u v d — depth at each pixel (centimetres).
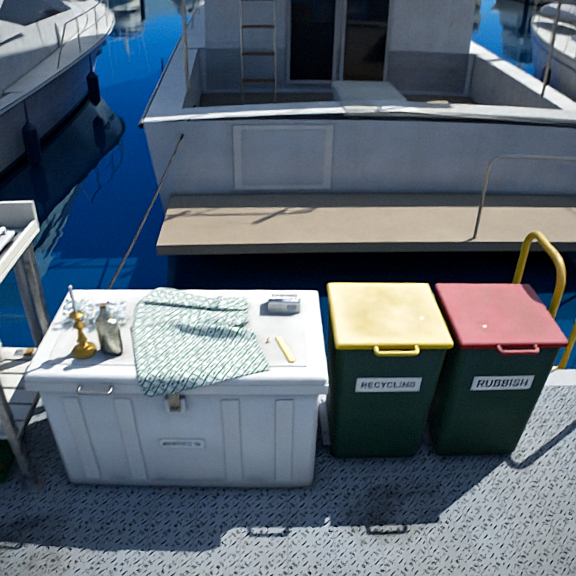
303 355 192.7
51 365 185.4
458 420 217.8
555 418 250.5
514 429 222.2
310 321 210.0
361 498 214.2
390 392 207.5
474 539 197.9
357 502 212.6
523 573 185.3
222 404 191.4
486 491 216.4
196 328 199.9
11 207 205.2
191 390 185.3
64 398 189.0
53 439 235.1
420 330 199.3
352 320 203.8
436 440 229.5
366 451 227.1
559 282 214.1
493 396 210.5
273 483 216.3
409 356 197.3
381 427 218.8
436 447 230.2
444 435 223.3
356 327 200.3
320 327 207.7
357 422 216.7
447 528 202.2
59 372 182.6
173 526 201.6
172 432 199.4
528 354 198.4
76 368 184.6
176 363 187.1
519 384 206.7
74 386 183.7
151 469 210.8
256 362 188.4
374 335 196.5
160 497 213.2
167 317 209.2
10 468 220.3
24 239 198.7
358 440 223.0
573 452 233.2
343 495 215.6
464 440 225.0
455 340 202.2
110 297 220.6
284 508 209.8
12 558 185.8
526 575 184.5
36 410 249.3
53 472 220.0
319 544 197.2
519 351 190.9
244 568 188.6
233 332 198.1
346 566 189.3
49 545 191.6
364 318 205.0
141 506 208.5
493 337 196.3
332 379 217.7
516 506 210.4
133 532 198.6
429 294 219.3
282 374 184.7
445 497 214.3
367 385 204.7
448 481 221.0
